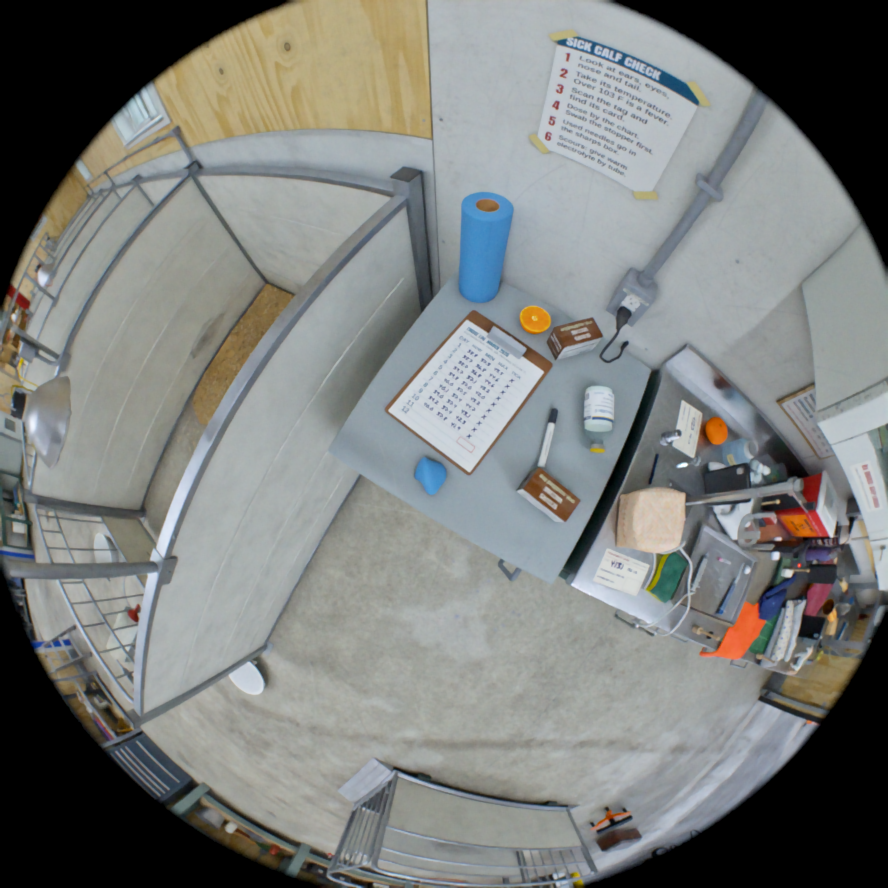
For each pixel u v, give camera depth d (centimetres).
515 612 145.5
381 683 137.2
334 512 148.7
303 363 70.9
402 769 122.9
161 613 50.4
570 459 71.1
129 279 83.0
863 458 15.7
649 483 68.0
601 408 66.6
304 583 147.8
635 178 37.4
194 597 64.1
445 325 77.4
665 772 108.8
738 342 52.3
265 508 86.2
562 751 124.7
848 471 19.8
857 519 38.2
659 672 134.1
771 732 93.0
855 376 14.5
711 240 38.1
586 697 133.5
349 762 122.9
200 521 58.7
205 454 52.5
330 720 130.5
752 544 37.5
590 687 134.9
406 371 75.1
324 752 124.0
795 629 48.6
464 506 69.3
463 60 27.2
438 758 125.6
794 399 47.8
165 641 52.9
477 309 78.3
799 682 79.2
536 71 25.5
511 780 119.9
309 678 136.4
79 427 84.0
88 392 85.1
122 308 87.5
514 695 135.5
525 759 124.3
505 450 71.6
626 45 11.8
